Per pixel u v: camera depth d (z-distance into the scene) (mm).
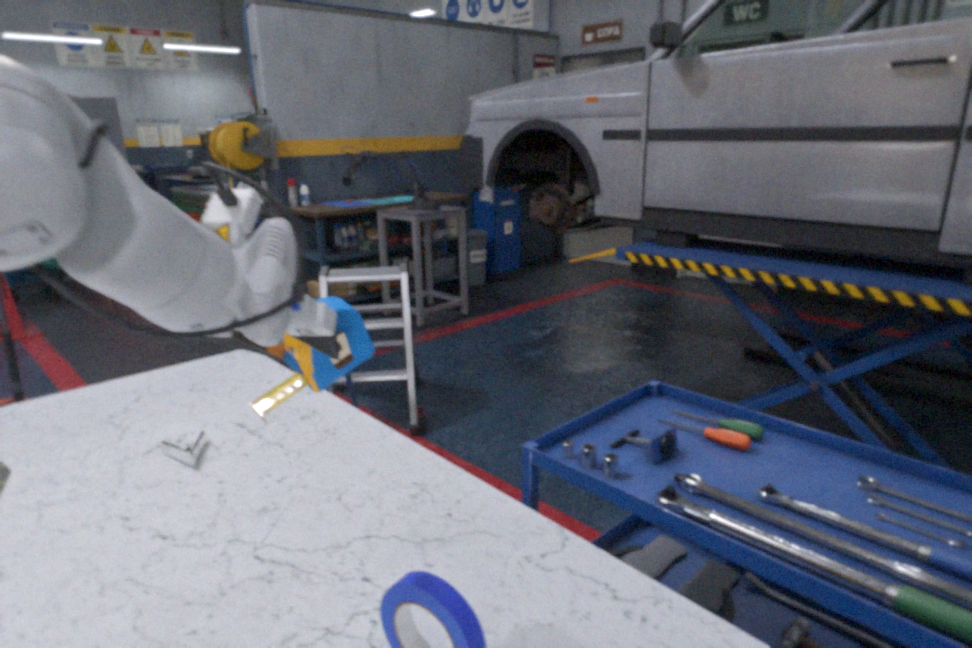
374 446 1165
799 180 2382
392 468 1088
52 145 295
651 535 1566
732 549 929
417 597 632
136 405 1360
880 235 2246
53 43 9051
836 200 2306
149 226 365
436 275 5533
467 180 3703
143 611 773
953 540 965
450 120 5842
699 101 2595
